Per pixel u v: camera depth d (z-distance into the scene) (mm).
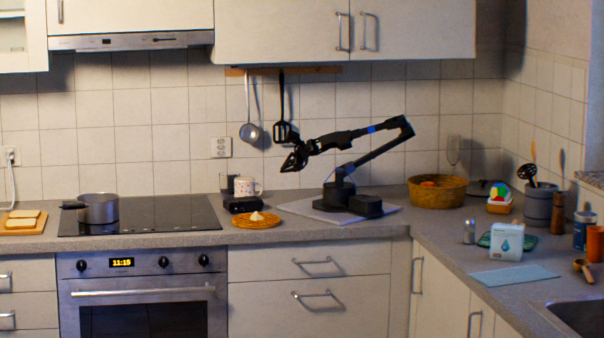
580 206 3235
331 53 3488
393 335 3477
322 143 3549
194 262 3385
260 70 3829
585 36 3143
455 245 3090
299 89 3859
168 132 3880
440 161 3947
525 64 3649
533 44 3581
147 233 3386
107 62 3808
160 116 3864
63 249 3336
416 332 3379
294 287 3419
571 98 3266
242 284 3409
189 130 3881
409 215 3480
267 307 3432
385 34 3479
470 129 3921
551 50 3424
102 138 3876
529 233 3180
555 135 3416
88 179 3911
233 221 3442
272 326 3450
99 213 3496
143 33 3446
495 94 3892
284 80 3849
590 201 3157
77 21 3431
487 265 2870
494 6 3818
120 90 3835
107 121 3861
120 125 3866
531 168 3189
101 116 3856
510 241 2885
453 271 2926
